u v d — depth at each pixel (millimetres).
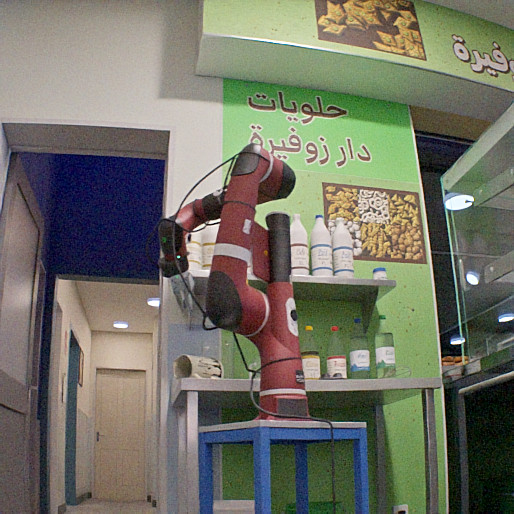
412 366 2738
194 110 2938
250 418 2490
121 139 2923
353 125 3129
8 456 2840
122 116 2837
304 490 1703
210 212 1910
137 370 9371
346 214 2931
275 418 1499
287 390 1540
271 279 1682
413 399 2683
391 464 2553
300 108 3087
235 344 2586
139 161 5422
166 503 2289
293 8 2886
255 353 2592
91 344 9258
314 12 2910
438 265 7081
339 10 2958
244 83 3062
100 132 2849
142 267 5092
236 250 1543
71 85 2834
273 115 3032
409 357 2750
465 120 3411
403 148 3158
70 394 7232
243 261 1552
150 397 9198
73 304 6800
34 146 2921
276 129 3007
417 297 2868
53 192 4941
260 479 1301
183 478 2276
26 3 2953
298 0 2916
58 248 4971
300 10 2892
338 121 3115
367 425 2592
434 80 3047
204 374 2069
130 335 9458
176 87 2962
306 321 2695
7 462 2807
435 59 3004
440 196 3922
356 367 2509
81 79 2858
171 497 2302
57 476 5361
